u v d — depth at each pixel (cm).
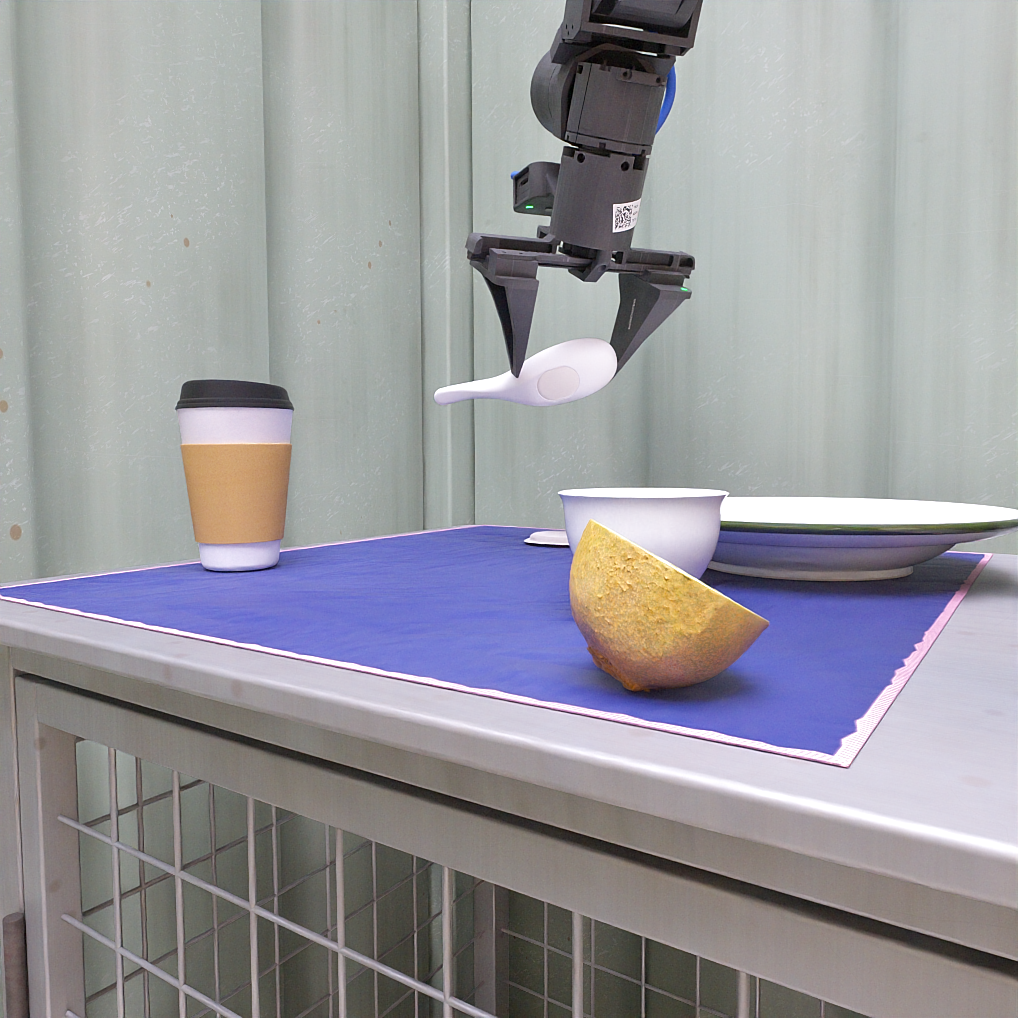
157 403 58.1
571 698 22.6
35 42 52.7
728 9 66.4
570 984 80.2
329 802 28.2
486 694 23.1
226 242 62.5
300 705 24.2
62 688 38.3
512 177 66.5
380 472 77.3
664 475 71.8
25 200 52.5
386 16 76.1
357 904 76.6
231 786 31.2
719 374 68.5
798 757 18.3
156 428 58.1
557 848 23.0
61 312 54.6
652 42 52.4
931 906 17.7
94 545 56.9
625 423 76.0
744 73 66.0
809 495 66.5
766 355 66.3
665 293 56.8
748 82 65.9
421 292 82.3
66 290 54.8
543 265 55.4
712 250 68.3
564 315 76.5
